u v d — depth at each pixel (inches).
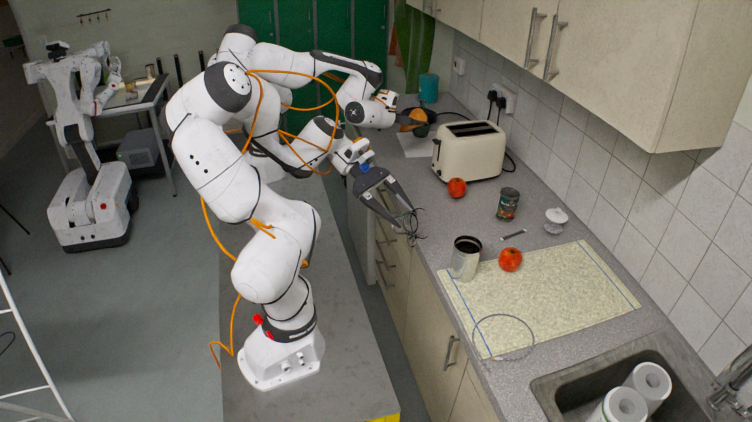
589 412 39.72
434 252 50.97
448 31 89.89
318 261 51.04
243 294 29.49
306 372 38.07
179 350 77.90
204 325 83.59
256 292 28.99
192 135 27.62
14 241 100.71
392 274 74.70
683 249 39.15
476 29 54.47
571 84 38.11
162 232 107.59
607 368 37.46
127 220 103.12
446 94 93.84
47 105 126.43
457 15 59.10
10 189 123.11
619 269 48.51
